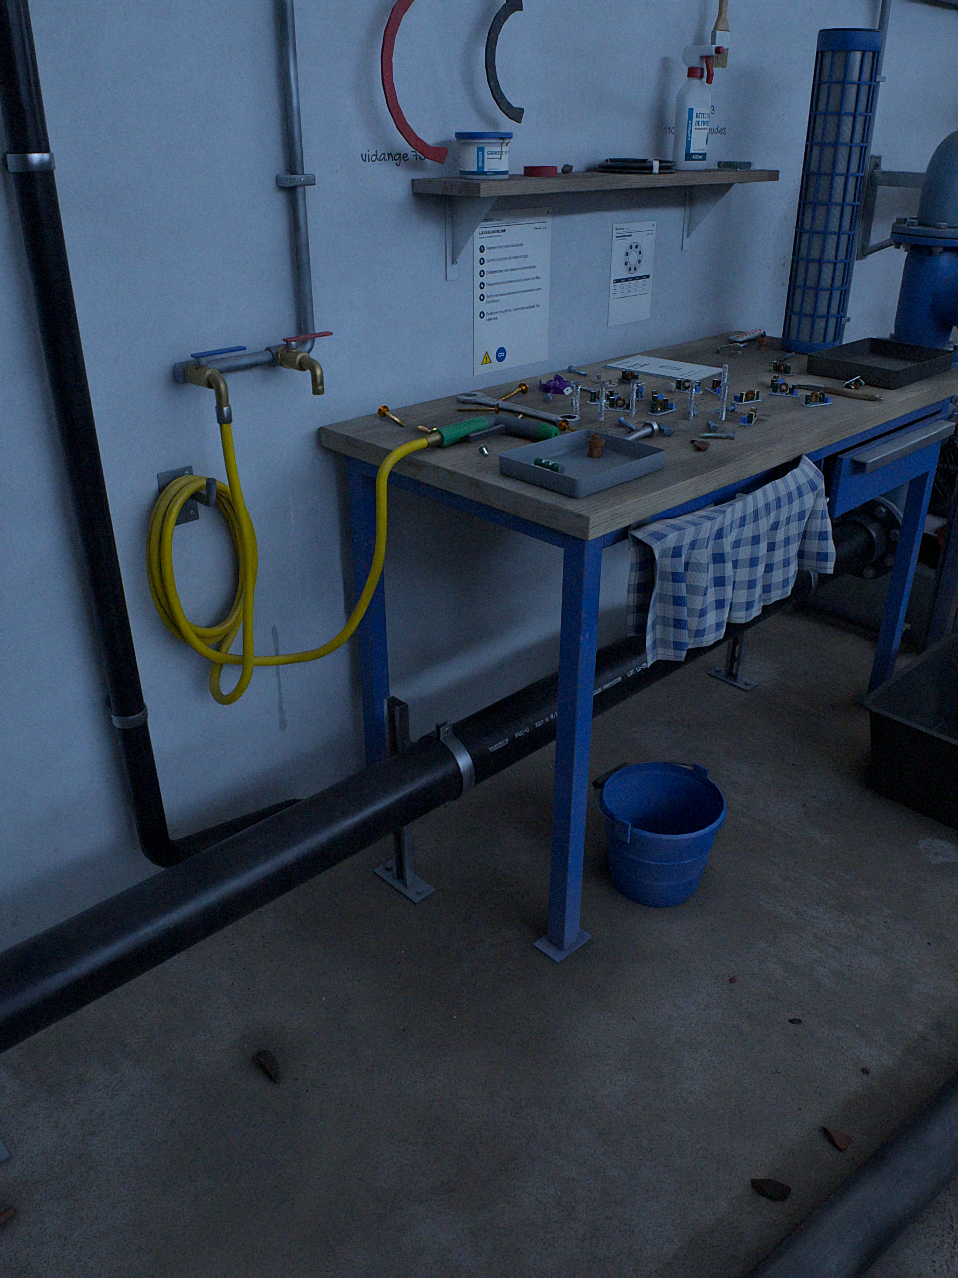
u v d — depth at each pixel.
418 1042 1.557
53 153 1.207
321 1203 1.317
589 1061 1.525
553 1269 1.239
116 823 1.695
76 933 1.236
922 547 2.842
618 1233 1.281
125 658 1.505
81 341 1.382
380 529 1.536
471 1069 1.512
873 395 1.855
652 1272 1.234
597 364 2.118
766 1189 1.327
